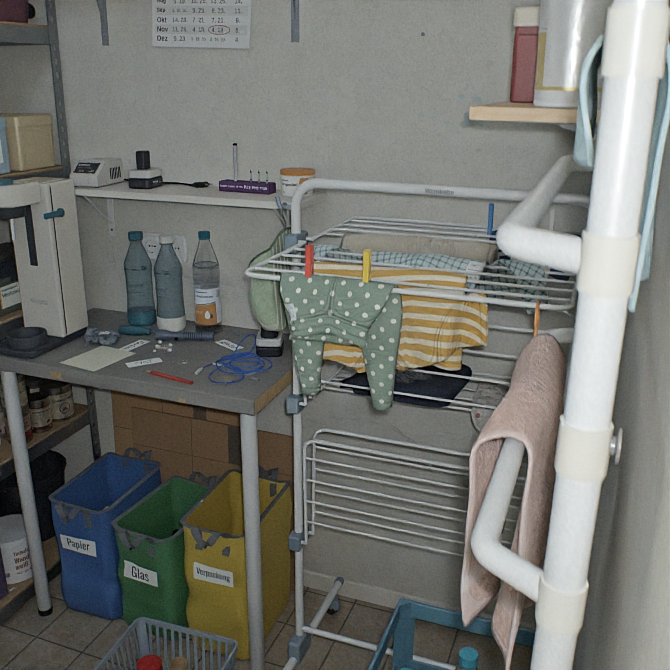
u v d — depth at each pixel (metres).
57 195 1.916
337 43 1.824
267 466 2.276
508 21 1.670
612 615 0.695
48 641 2.136
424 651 2.118
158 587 2.067
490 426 0.644
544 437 0.689
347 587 2.329
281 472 2.263
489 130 1.761
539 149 1.734
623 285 0.365
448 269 1.364
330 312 1.256
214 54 1.947
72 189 1.967
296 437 1.766
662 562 0.402
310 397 1.751
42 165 2.121
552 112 0.970
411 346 1.361
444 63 1.749
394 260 1.422
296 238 1.581
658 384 0.565
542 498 0.736
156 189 1.988
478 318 1.316
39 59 2.143
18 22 1.980
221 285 2.161
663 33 0.328
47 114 2.113
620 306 0.371
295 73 1.885
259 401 1.712
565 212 1.757
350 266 1.359
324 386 1.810
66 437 2.342
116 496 2.457
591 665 0.906
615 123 0.344
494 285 1.421
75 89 2.131
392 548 2.236
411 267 1.386
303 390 1.363
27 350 1.917
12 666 2.039
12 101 2.223
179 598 2.098
